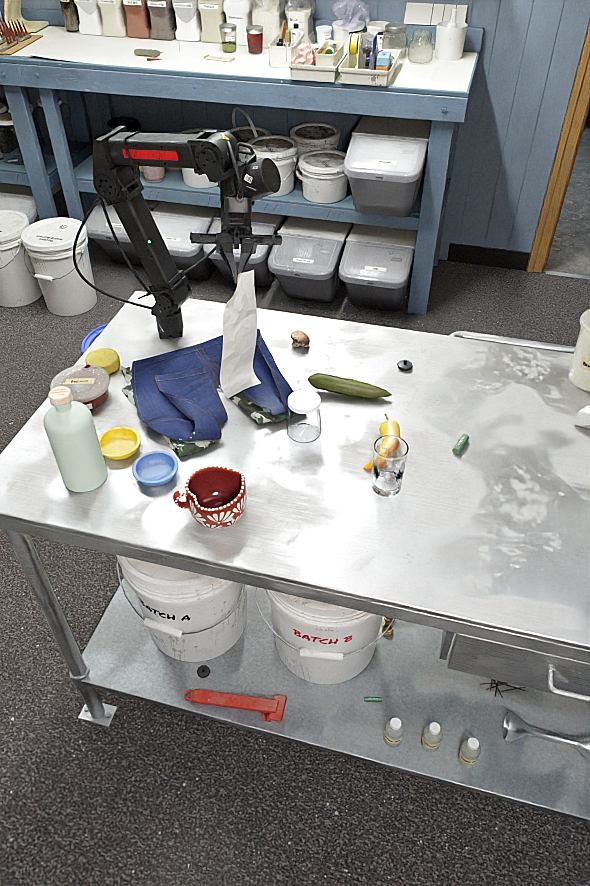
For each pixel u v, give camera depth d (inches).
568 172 125.14
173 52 116.98
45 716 73.11
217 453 51.37
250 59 113.47
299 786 67.72
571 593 42.13
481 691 65.42
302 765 69.18
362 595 42.23
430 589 42.44
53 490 48.79
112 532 45.95
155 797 67.10
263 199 123.25
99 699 71.33
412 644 69.10
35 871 62.57
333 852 63.47
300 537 45.50
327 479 49.32
